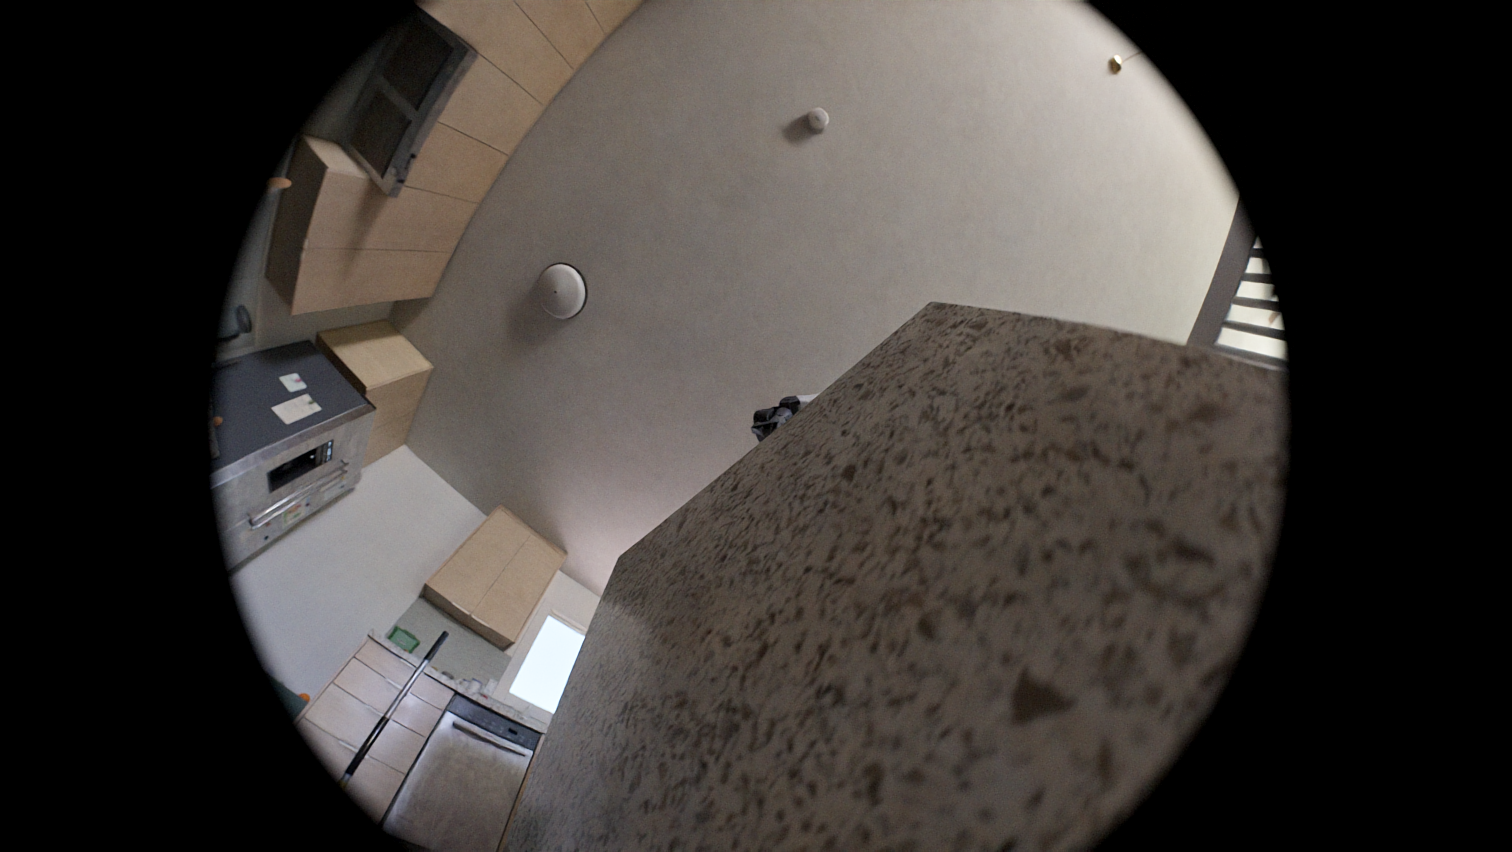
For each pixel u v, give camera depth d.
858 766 0.150
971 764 0.115
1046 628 0.136
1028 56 1.199
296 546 1.270
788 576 0.327
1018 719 0.115
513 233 1.702
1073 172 1.493
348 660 0.981
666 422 2.289
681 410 2.251
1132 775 0.066
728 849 0.147
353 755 0.754
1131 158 1.384
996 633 0.155
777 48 1.301
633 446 2.370
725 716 0.242
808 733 0.187
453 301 1.857
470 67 0.786
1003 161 1.519
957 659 0.161
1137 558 0.120
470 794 1.009
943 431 0.309
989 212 1.666
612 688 0.383
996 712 0.125
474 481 2.520
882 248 1.799
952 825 0.098
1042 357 0.264
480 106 1.064
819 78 1.376
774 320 1.996
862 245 1.795
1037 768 0.094
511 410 2.230
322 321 1.325
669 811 0.193
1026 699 0.119
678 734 0.256
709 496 0.647
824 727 0.183
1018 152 1.483
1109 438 0.171
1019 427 0.240
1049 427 0.216
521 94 1.182
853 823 0.125
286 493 1.077
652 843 0.175
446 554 2.173
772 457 0.566
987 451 0.251
